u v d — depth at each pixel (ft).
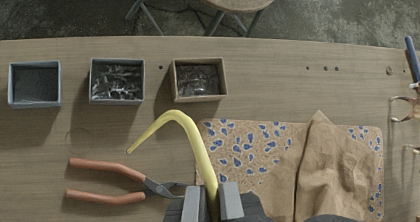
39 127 1.815
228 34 5.221
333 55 2.505
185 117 0.491
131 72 1.990
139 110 2.011
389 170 2.496
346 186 2.312
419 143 2.651
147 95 2.041
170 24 4.970
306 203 2.141
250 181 2.131
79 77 1.934
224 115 2.163
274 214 2.125
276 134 2.239
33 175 1.758
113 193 1.883
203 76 2.115
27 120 1.798
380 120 2.545
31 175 1.754
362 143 2.442
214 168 2.078
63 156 1.831
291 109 2.313
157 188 1.912
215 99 2.103
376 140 2.490
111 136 1.936
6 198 1.683
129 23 4.787
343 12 6.025
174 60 1.989
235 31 5.260
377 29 6.235
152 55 2.091
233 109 2.188
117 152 1.931
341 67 2.508
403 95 2.675
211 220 0.420
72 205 1.799
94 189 1.854
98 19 4.658
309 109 2.357
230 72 2.226
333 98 2.436
